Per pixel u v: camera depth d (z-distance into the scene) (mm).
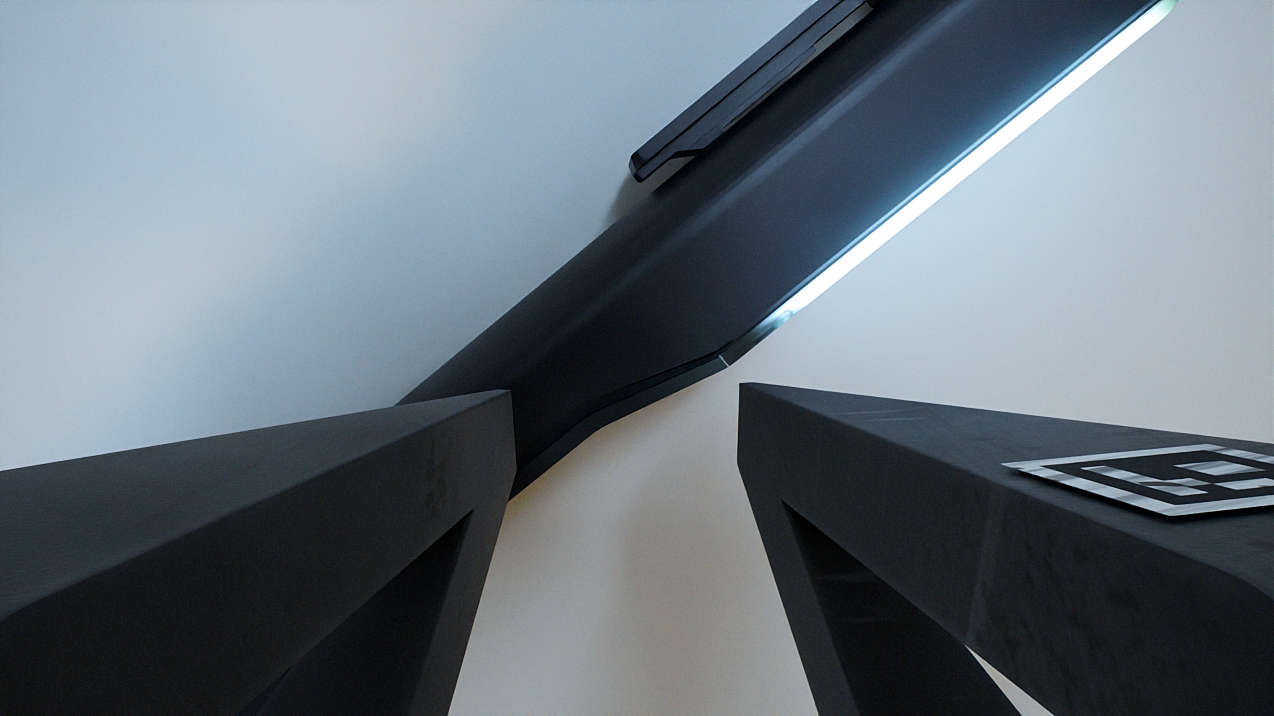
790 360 148
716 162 120
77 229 143
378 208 144
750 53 141
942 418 66
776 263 120
